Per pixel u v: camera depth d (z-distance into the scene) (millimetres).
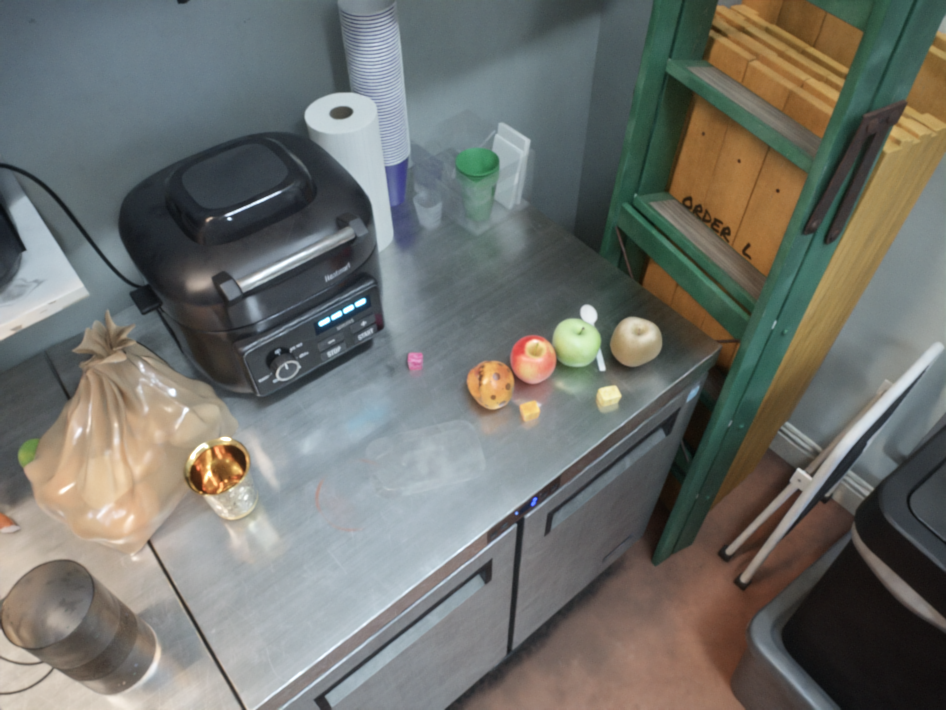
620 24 1762
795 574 1868
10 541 1031
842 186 1009
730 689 1694
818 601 1220
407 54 1485
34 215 991
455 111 1676
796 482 1496
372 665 1115
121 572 1001
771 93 1155
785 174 1193
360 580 991
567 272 1362
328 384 1204
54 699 895
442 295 1329
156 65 1167
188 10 1146
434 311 1304
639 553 1913
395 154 1374
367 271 1128
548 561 1384
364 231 1011
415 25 1453
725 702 1676
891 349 1621
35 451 1073
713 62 1239
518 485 1080
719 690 1693
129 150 1225
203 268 978
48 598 840
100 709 887
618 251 1537
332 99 1242
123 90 1157
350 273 1093
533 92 1813
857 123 916
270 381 1107
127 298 1405
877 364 1673
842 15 853
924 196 1382
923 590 952
